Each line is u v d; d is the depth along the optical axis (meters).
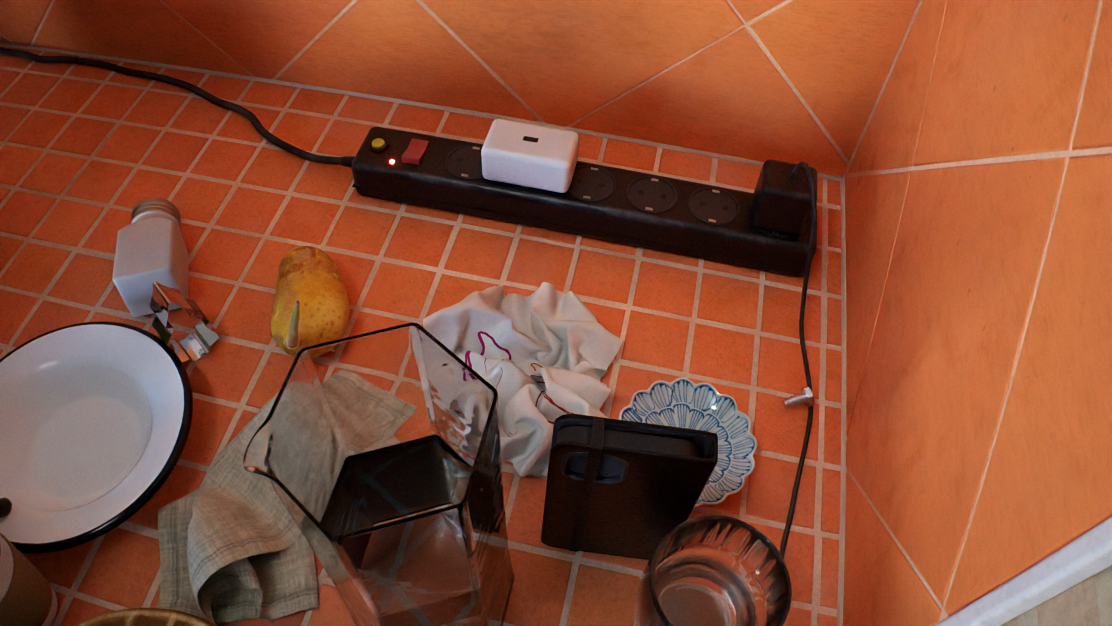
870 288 0.579
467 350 0.597
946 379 0.408
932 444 0.409
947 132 0.473
